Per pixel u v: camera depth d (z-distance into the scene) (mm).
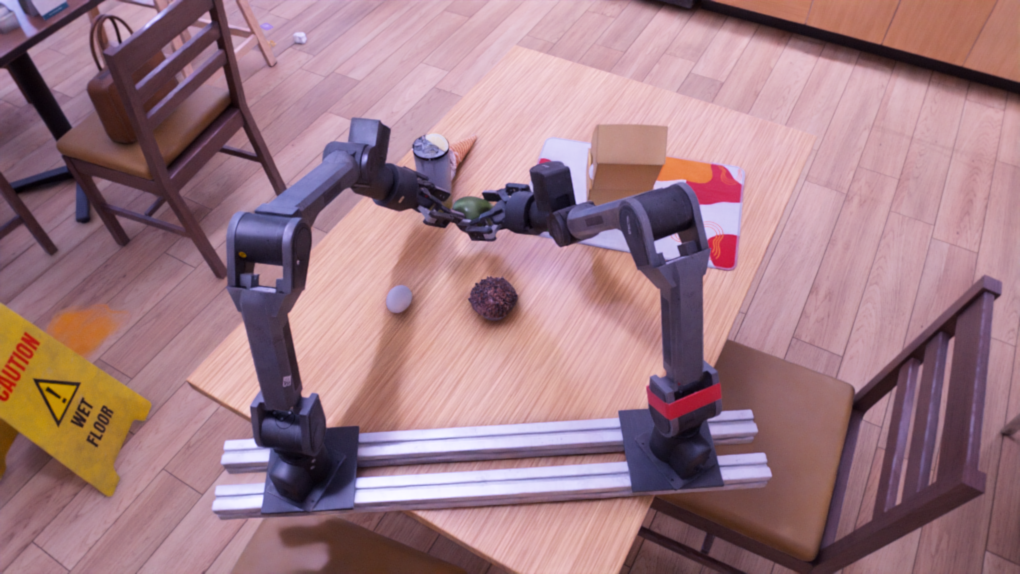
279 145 2800
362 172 1048
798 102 2889
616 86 1731
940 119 2802
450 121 1661
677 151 1574
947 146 2699
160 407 2065
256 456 1091
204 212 2573
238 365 1247
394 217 1467
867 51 3101
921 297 2243
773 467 1408
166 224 2255
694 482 1040
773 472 1401
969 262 2329
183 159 2130
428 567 1304
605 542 1035
